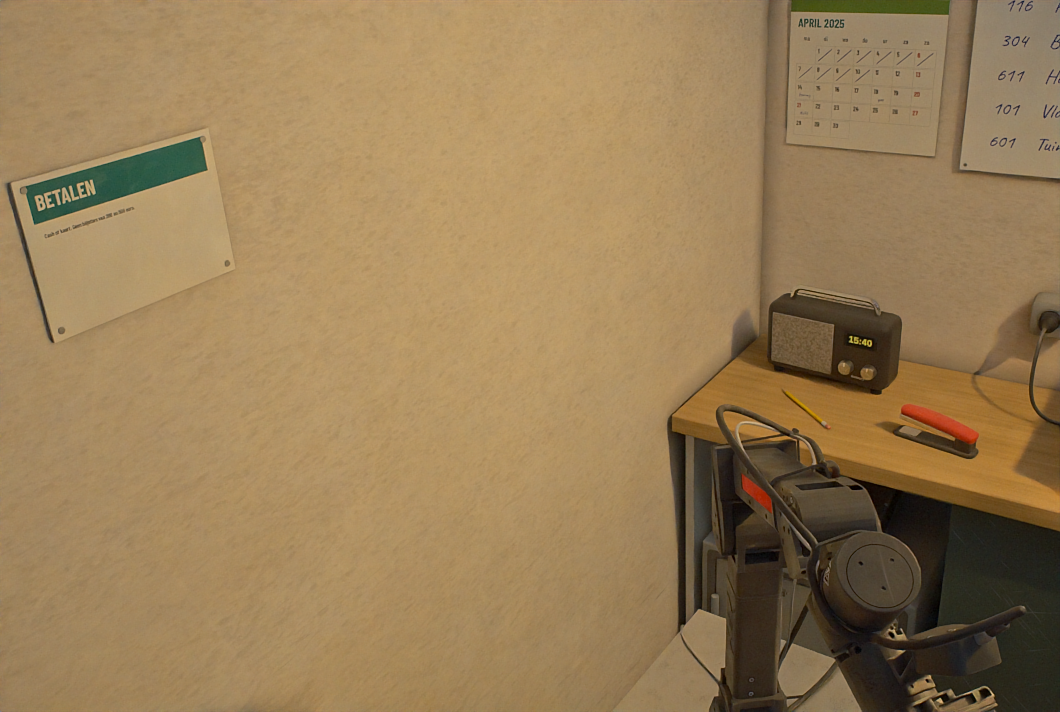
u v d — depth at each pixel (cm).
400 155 128.9
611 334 182.2
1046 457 184.3
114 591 106.1
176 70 100.5
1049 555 175.4
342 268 124.3
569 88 156.8
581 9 155.4
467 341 147.7
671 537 220.8
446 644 158.0
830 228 220.7
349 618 137.8
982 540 181.2
